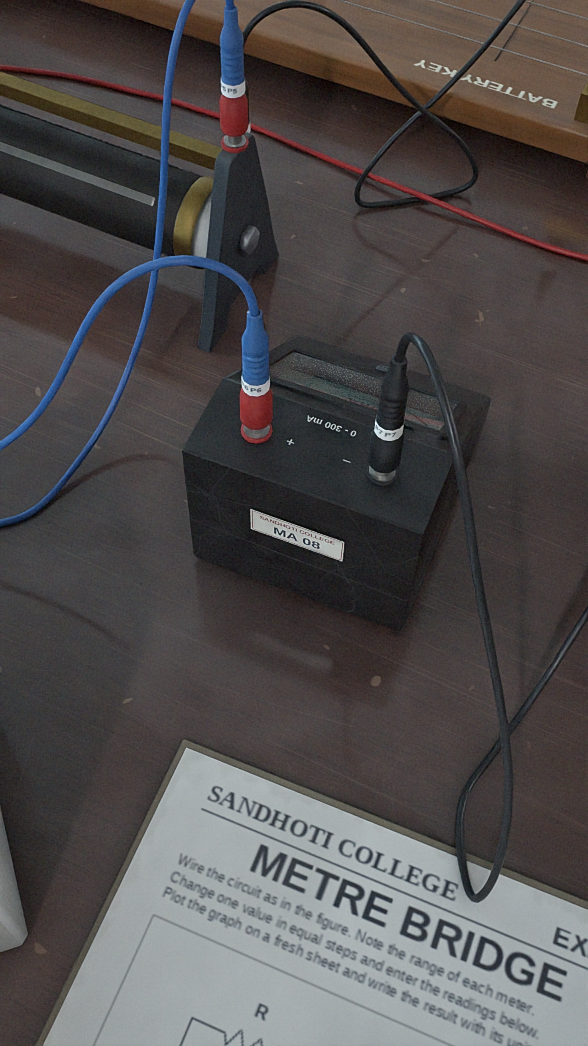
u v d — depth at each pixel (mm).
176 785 436
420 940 406
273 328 571
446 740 451
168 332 569
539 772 445
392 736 452
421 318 577
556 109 621
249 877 418
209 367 556
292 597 486
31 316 573
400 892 416
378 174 637
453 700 461
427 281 591
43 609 481
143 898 413
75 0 724
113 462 524
